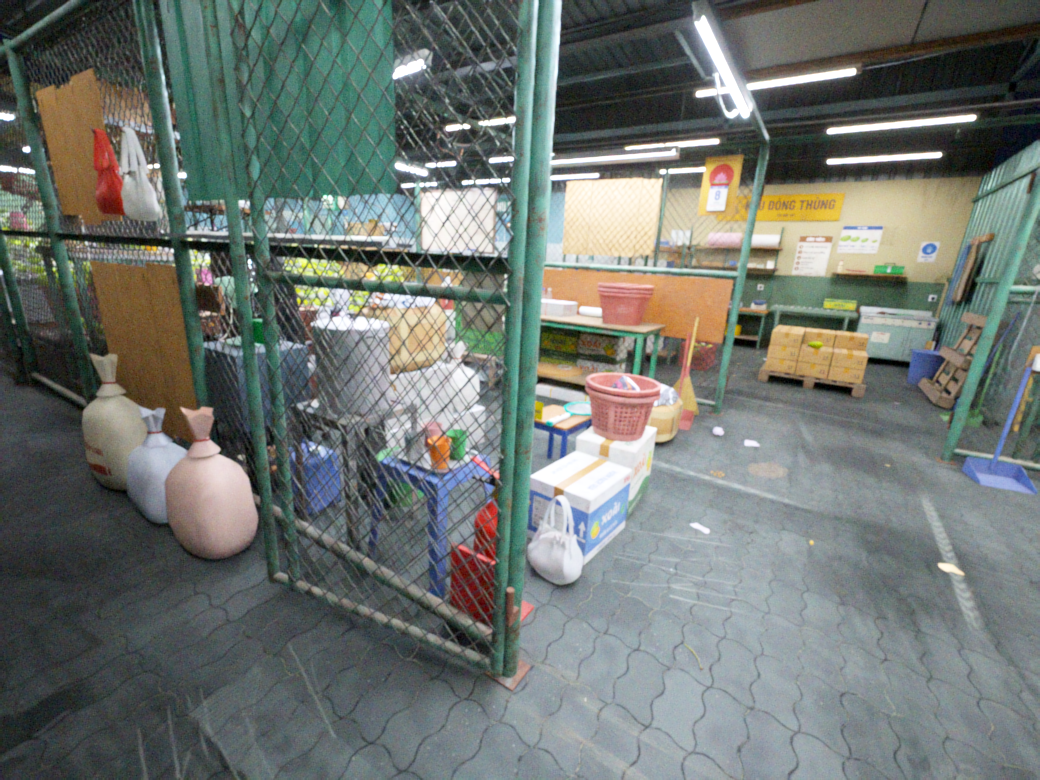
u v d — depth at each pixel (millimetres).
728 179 3562
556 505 1894
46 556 1756
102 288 2586
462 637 1479
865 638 1576
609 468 2070
